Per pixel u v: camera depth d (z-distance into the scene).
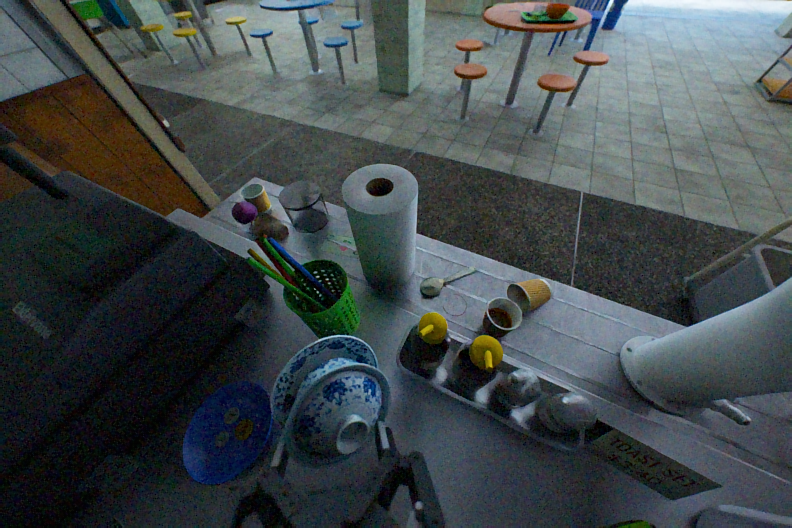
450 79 3.296
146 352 0.330
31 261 0.317
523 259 1.597
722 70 3.174
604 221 1.761
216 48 4.434
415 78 3.059
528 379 0.309
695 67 3.257
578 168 2.117
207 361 0.422
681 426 0.397
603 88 2.989
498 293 0.543
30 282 0.302
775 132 2.331
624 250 1.611
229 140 2.577
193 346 0.388
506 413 0.361
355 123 2.696
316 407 0.210
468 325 0.504
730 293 1.105
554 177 2.059
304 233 0.665
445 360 0.408
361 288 0.562
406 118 2.722
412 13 2.524
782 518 0.250
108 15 5.414
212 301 0.390
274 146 2.481
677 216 1.766
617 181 2.004
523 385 0.306
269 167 2.276
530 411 0.363
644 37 4.011
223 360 0.422
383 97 3.047
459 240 1.705
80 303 0.280
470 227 1.771
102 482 0.333
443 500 0.314
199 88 3.402
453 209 1.881
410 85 3.006
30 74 0.870
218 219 0.705
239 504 0.163
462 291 0.548
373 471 0.180
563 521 0.300
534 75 3.280
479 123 2.608
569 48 3.830
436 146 2.384
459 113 2.748
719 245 1.609
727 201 1.835
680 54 3.537
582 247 1.636
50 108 0.926
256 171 2.247
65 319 0.274
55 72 0.913
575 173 2.080
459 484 0.322
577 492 0.314
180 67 3.919
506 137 2.435
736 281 1.096
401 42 2.676
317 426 0.207
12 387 0.254
